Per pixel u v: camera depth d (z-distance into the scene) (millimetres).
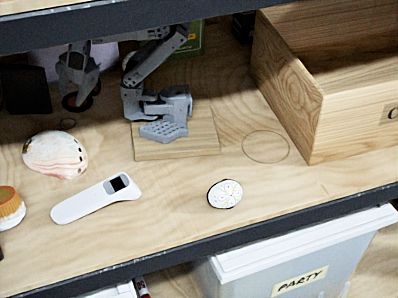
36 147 1091
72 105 1207
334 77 1295
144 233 995
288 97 1137
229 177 1090
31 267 941
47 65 1204
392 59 1349
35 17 636
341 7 1258
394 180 1112
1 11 623
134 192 1019
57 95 1233
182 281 1474
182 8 696
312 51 1311
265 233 1061
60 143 1089
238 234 1032
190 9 701
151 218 1017
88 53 1044
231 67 1321
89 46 1037
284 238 1181
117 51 1281
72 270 940
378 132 1118
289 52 1096
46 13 638
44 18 641
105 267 963
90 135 1154
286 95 1144
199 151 1115
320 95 1015
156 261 995
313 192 1072
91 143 1139
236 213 1032
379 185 1104
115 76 1284
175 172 1094
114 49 1257
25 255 956
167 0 682
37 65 1204
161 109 1110
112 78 1279
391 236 1595
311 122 1068
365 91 1031
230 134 1170
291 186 1080
